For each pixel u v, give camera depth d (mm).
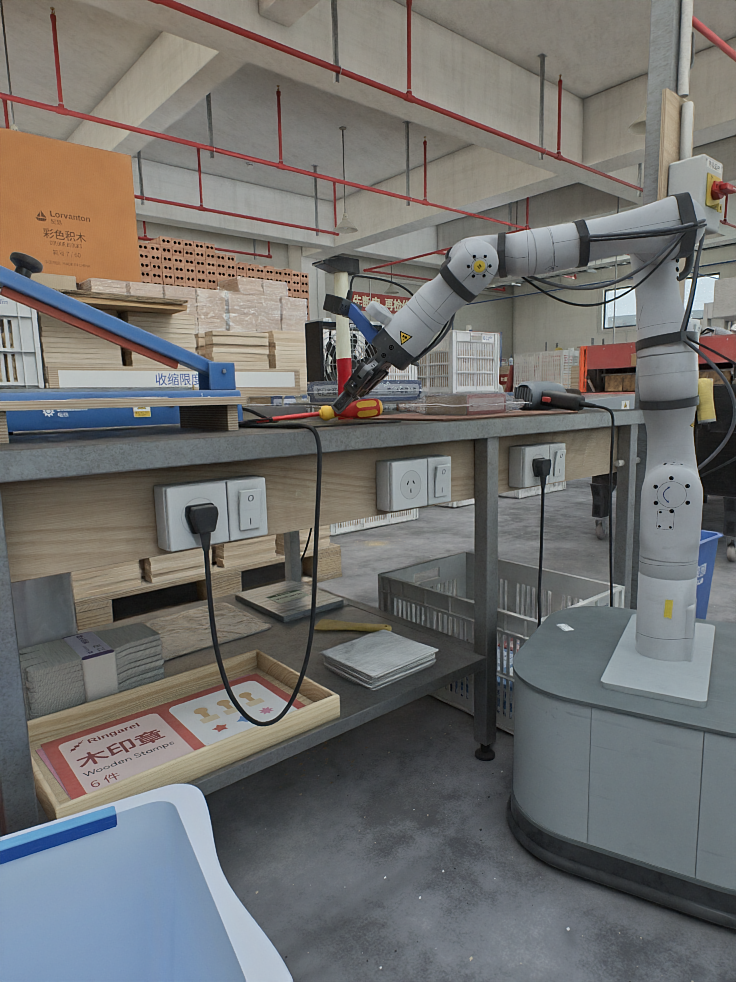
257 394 1732
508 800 1159
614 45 5799
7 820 733
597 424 1443
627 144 6539
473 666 1270
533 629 1351
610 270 13576
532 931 911
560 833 1010
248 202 9283
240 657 1228
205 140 7717
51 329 1909
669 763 909
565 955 871
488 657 1299
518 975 842
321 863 1053
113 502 809
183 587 2623
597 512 3248
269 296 3142
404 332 1021
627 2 5160
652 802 929
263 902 974
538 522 3771
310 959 873
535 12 5268
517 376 7558
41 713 1024
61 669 1036
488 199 8005
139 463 769
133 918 685
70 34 5433
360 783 1268
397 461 1079
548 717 998
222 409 991
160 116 5825
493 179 7840
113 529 812
